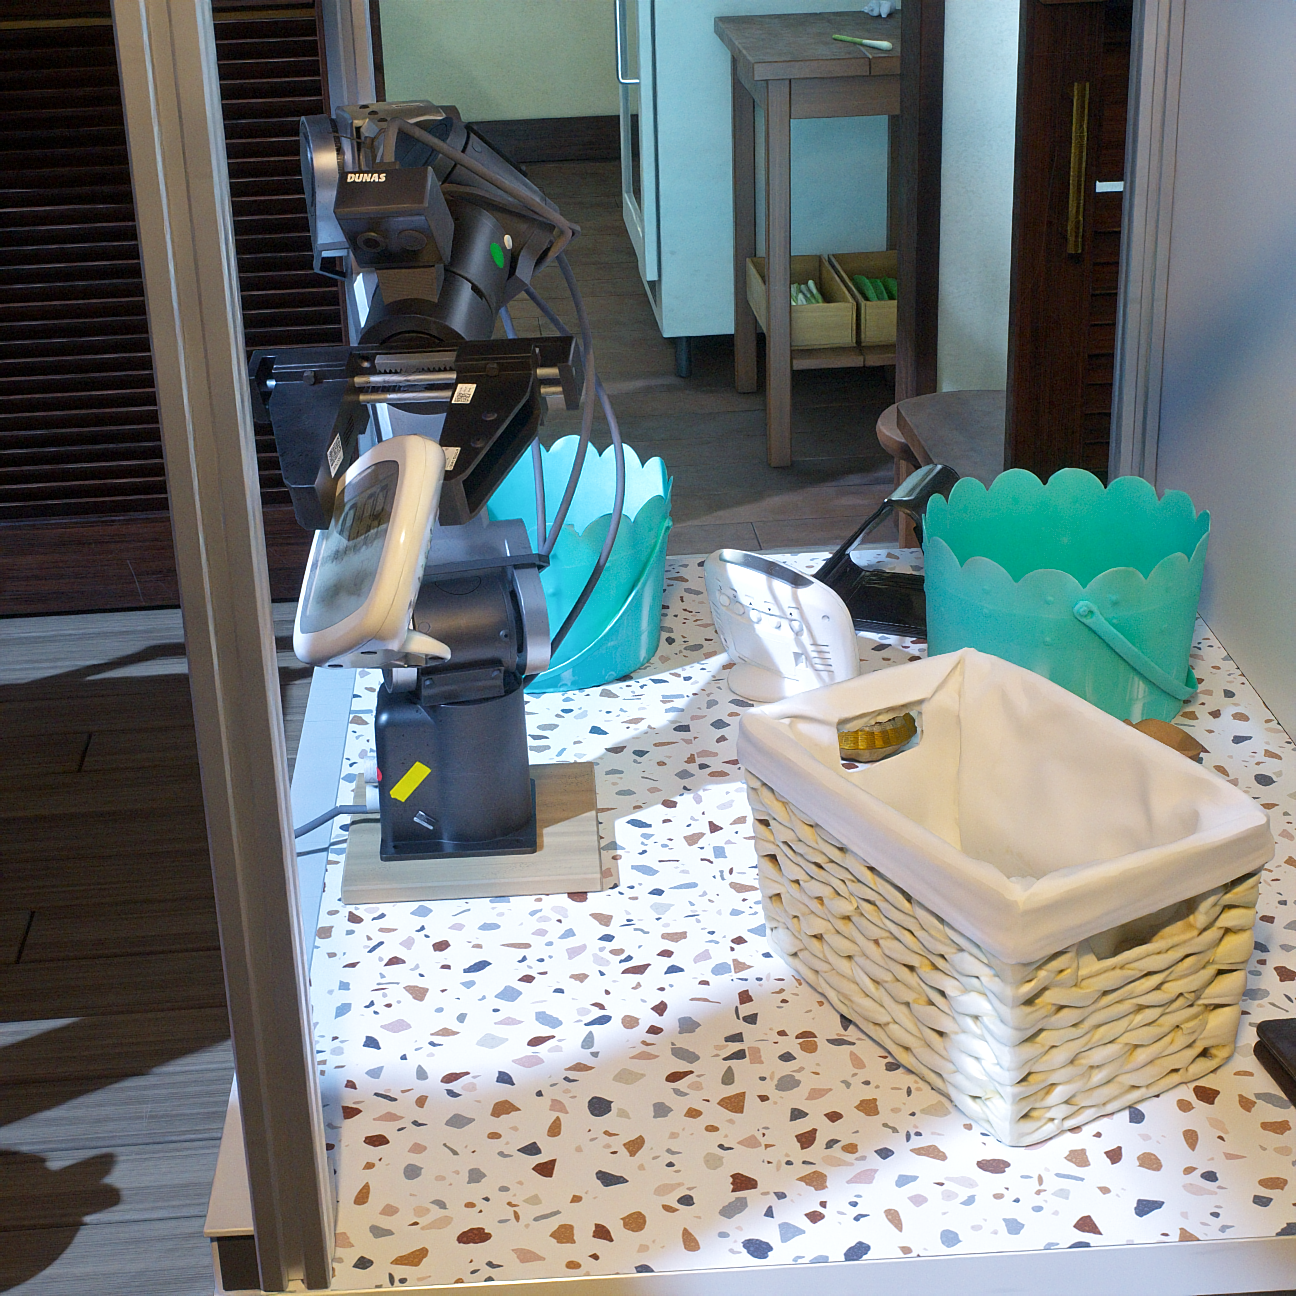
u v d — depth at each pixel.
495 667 1.274
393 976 1.205
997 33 3.714
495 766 1.295
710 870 1.302
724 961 1.209
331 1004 1.182
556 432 4.781
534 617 1.272
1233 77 1.489
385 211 0.969
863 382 5.050
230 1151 1.071
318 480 0.958
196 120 0.778
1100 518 1.548
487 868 1.287
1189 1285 0.994
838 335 4.504
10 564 3.861
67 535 3.850
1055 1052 1.036
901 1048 1.103
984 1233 0.993
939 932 1.042
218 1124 2.513
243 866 0.897
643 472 1.610
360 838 1.325
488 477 0.975
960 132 3.771
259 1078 0.928
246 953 0.905
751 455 4.602
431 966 1.214
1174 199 1.639
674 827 1.352
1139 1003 1.053
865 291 4.714
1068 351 2.266
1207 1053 1.101
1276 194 1.414
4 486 3.814
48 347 3.735
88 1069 2.621
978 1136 1.059
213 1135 2.497
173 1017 2.719
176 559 0.840
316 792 1.415
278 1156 0.951
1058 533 1.561
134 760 3.375
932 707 1.205
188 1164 2.447
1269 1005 1.154
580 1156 1.054
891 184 4.847
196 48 0.768
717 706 1.508
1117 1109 1.070
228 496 0.831
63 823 3.194
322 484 0.963
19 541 3.847
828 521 4.232
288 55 3.597
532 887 1.277
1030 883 0.995
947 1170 1.036
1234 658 1.547
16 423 3.782
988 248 3.852
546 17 7.293
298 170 3.665
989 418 2.950
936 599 1.453
